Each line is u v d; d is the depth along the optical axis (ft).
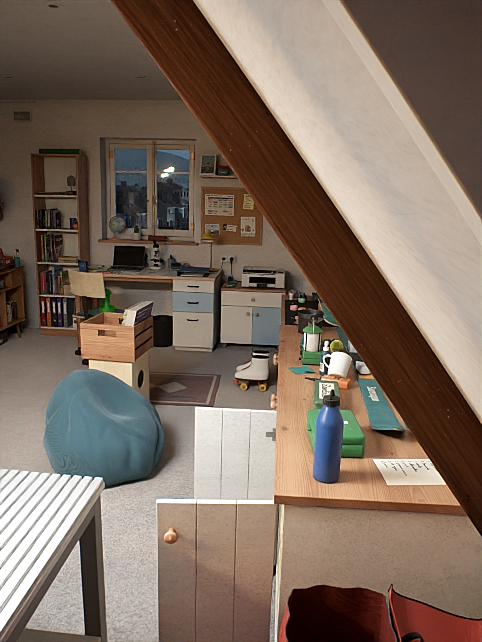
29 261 19.162
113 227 18.620
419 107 0.458
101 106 17.808
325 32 0.564
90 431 8.979
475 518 2.250
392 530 4.590
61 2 8.521
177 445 10.874
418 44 0.447
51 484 4.798
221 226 18.359
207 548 4.696
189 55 1.932
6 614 3.282
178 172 18.675
